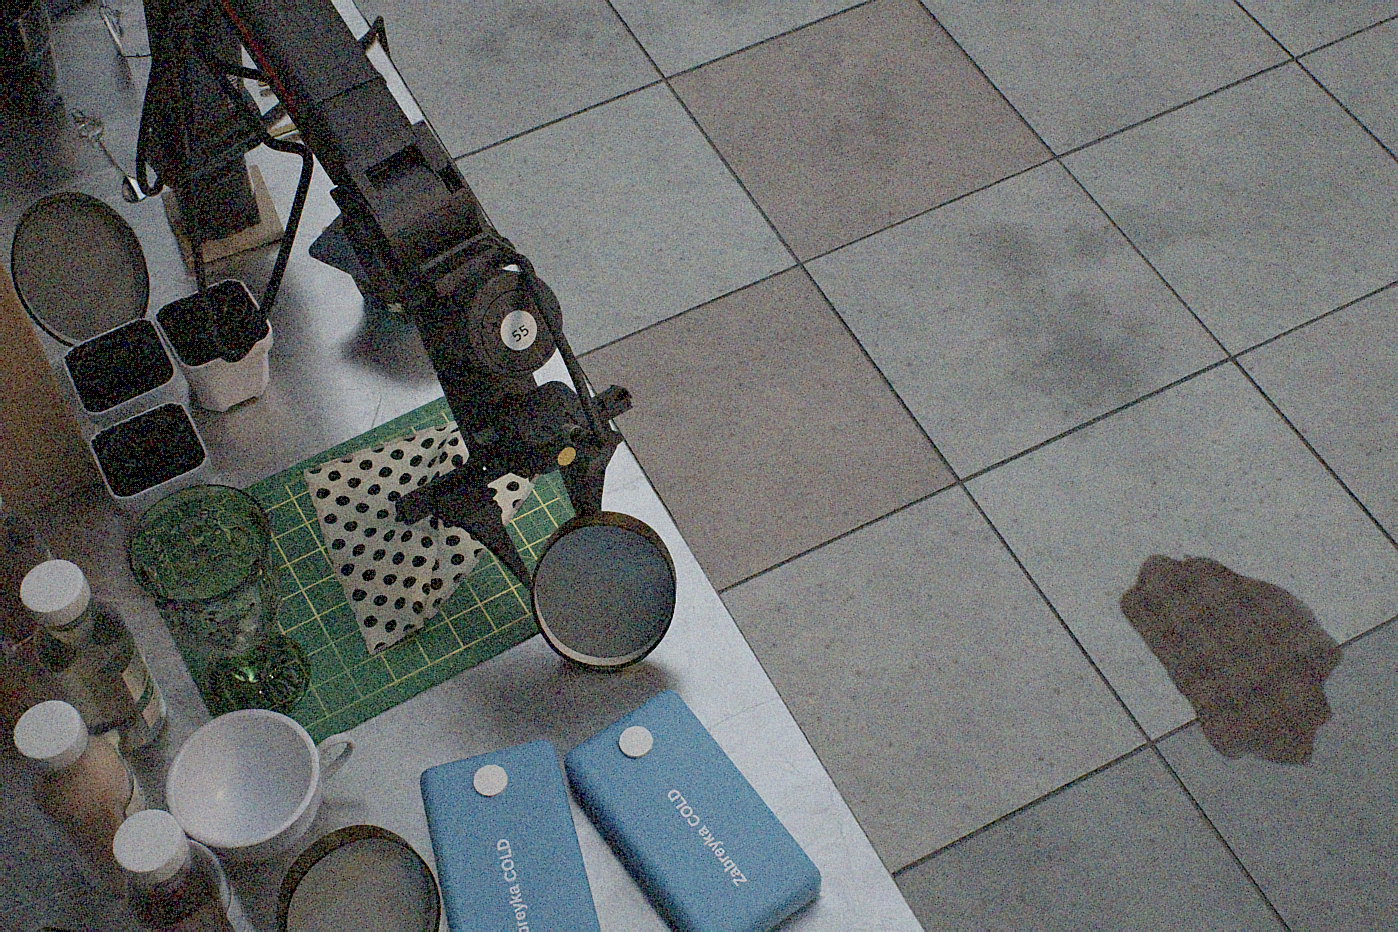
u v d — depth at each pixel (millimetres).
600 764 1272
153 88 1329
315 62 1189
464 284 1178
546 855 1235
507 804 1257
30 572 1209
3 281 1277
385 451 1459
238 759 1288
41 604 1195
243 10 1183
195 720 1334
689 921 1209
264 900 1256
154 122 1480
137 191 1622
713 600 1378
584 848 1270
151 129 1510
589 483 1289
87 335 1524
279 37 1184
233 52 1393
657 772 1267
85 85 1706
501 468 1256
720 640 1359
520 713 1330
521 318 1170
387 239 1182
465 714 1330
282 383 1504
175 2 1298
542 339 1179
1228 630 2256
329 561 1404
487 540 1261
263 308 1297
